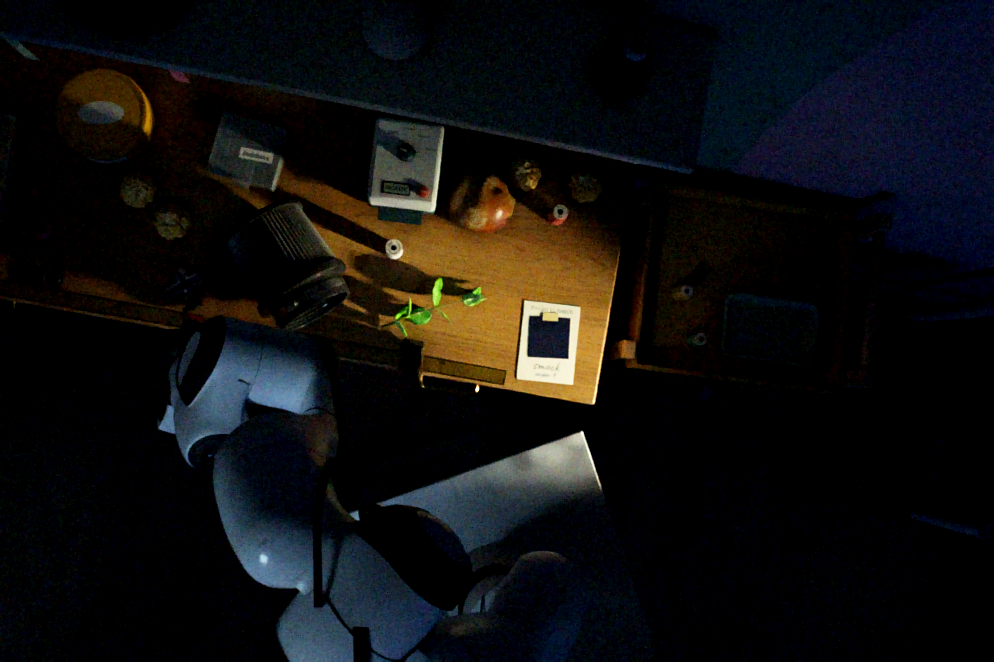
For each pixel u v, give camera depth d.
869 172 1.507
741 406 2.439
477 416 2.360
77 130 1.368
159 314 1.413
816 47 1.069
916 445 2.001
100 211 1.411
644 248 1.635
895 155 1.399
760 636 2.417
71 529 2.237
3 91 1.402
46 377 2.246
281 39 1.012
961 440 2.505
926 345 2.020
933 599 2.476
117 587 2.243
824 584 2.443
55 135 1.408
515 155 1.487
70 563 2.233
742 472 2.431
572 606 1.081
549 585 1.077
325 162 1.453
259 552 0.802
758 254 1.705
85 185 1.410
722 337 1.659
